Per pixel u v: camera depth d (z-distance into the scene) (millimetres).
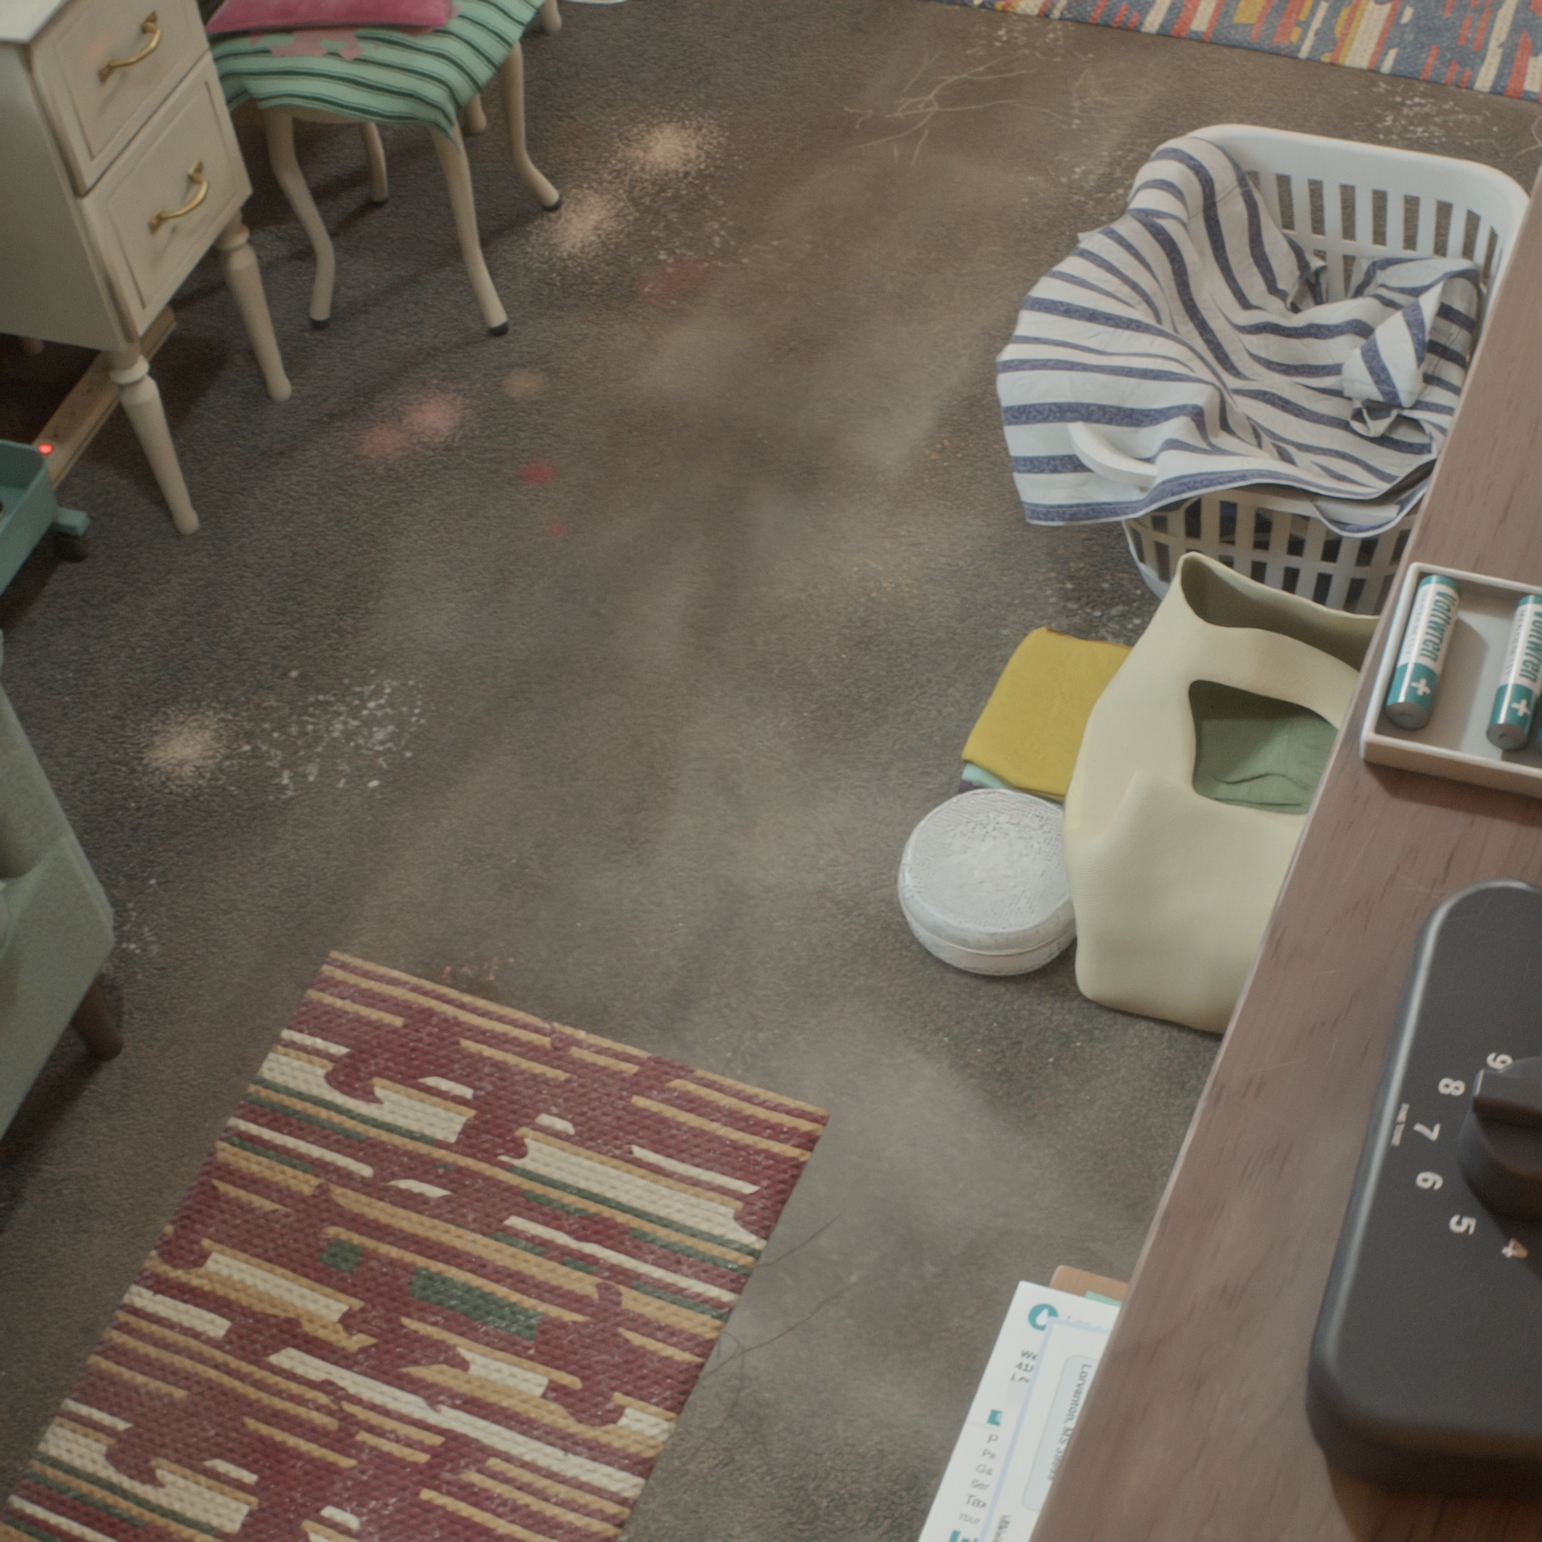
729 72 3445
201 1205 2584
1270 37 3409
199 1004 2714
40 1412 2480
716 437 3080
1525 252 787
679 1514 2389
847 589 2942
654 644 2921
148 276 2776
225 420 3164
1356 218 2961
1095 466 2679
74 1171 2619
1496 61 3361
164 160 2735
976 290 3182
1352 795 684
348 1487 2417
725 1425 2432
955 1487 1582
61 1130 2646
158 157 2722
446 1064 2651
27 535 2892
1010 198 3268
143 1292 2538
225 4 2842
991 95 3380
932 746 2820
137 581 3034
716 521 3010
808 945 2700
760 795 2802
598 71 3468
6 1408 2484
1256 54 3397
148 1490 2427
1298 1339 606
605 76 3461
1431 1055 608
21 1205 2603
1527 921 625
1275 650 2588
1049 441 2711
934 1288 2491
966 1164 2557
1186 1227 623
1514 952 621
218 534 3062
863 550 2971
